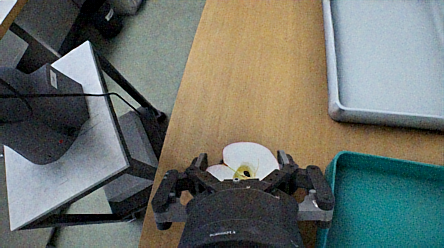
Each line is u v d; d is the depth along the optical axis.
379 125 0.261
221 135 0.293
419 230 0.209
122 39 1.653
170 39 1.562
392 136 0.253
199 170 0.215
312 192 0.163
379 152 0.250
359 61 0.295
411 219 0.214
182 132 0.304
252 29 0.348
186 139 0.299
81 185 0.516
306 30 0.332
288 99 0.296
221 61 0.335
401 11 0.314
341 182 0.243
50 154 0.532
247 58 0.330
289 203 0.155
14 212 0.519
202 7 1.631
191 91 0.325
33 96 0.336
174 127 0.308
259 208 0.116
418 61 0.279
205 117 0.306
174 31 1.585
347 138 0.263
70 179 0.527
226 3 0.380
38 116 0.477
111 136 0.552
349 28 0.317
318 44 0.319
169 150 0.297
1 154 0.811
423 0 0.315
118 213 0.950
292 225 0.116
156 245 0.254
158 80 1.446
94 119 0.581
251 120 0.294
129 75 1.506
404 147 0.246
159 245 0.254
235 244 0.094
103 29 1.589
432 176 0.212
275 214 0.115
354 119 0.252
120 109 1.416
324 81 0.296
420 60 0.279
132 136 0.967
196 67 0.339
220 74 0.327
